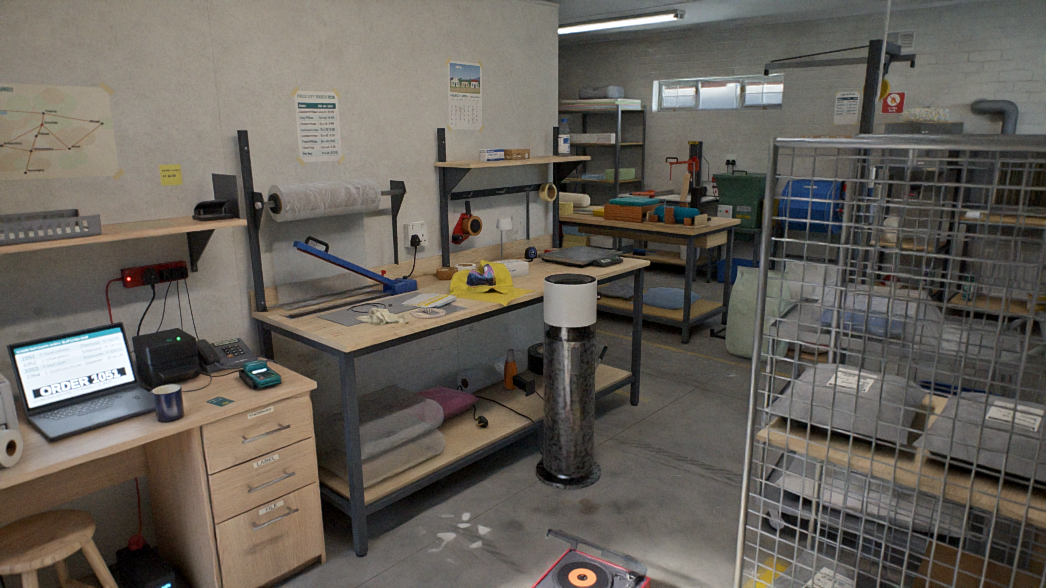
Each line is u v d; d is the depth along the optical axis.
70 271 2.339
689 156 7.513
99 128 2.333
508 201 3.914
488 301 2.959
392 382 3.488
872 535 2.513
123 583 2.440
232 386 2.364
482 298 3.012
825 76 6.472
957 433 1.595
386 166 3.244
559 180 4.100
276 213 2.735
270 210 2.774
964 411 1.679
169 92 2.481
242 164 2.672
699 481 3.170
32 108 2.185
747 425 1.785
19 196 2.198
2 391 1.896
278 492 2.375
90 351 2.232
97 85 2.310
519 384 3.682
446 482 3.178
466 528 2.815
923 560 1.862
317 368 3.140
